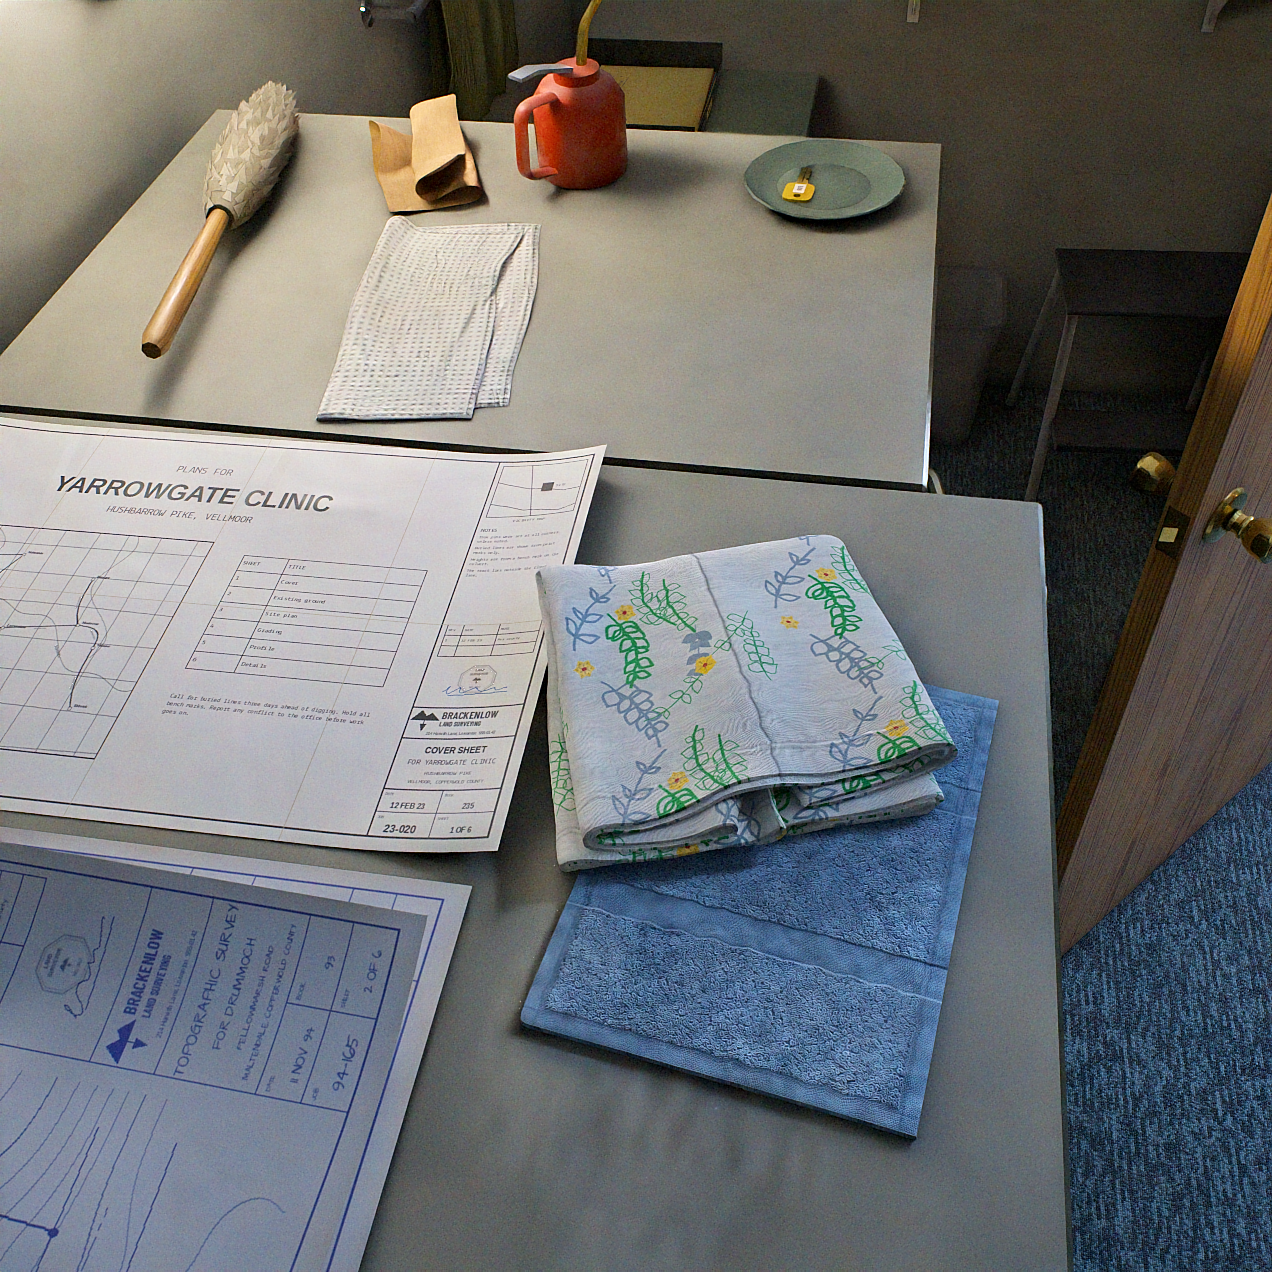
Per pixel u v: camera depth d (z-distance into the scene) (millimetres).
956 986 568
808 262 983
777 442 837
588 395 879
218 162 1025
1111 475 2797
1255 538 1263
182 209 1076
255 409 883
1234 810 2196
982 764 645
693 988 567
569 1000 565
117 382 910
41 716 694
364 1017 555
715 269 981
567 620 681
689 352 909
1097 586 2570
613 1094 541
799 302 947
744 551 725
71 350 940
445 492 808
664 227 1027
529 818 638
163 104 1172
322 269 1003
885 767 625
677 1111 535
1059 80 2505
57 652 726
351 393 885
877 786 623
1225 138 2529
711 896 598
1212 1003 1960
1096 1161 1806
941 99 2572
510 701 676
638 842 604
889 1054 543
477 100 1800
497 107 2156
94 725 689
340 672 708
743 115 2365
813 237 1008
